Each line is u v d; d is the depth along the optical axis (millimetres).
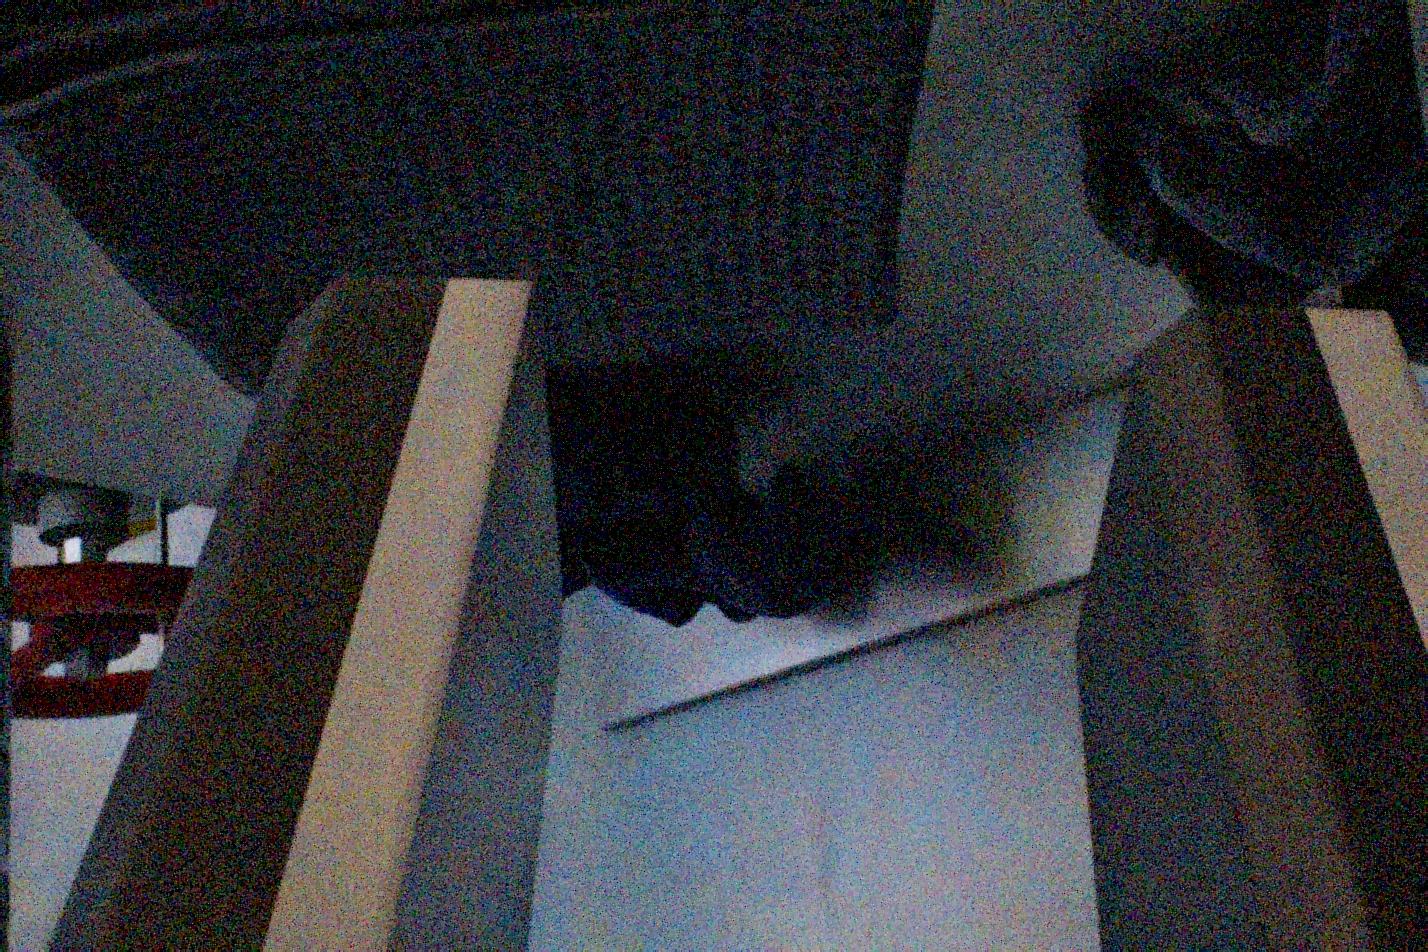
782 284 419
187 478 513
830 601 592
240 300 391
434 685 53
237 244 369
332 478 60
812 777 593
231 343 407
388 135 340
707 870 610
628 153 357
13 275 394
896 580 578
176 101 317
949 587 566
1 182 359
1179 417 66
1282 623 56
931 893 559
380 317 67
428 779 51
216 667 53
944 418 550
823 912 580
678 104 343
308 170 347
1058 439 554
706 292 419
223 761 51
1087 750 78
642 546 535
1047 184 420
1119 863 70
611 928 630
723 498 502
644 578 533
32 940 827
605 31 317
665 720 634
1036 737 548
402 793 50
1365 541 59
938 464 577
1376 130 385
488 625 61
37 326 417
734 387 506
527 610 71
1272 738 54
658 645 631
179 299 384
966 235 438
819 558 509
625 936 626
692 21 318
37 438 474
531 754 74
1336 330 68
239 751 51
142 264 366
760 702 611
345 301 68
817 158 368
